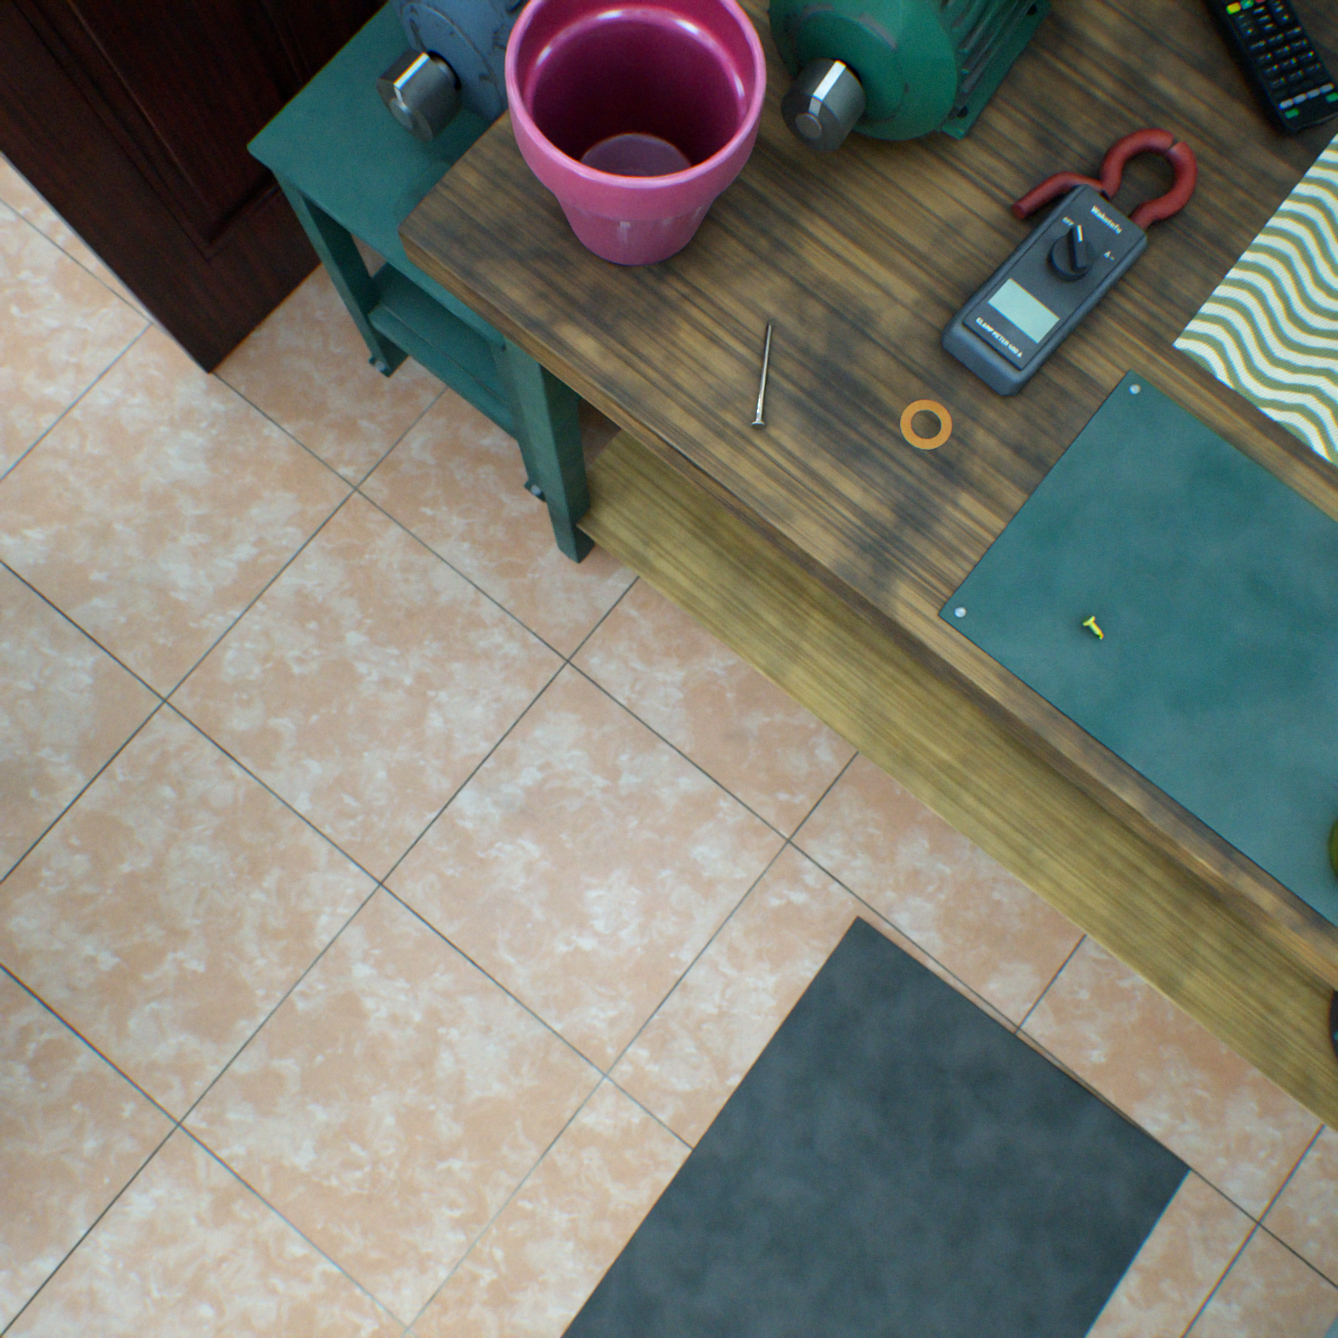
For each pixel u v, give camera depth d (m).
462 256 0.696
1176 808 0.653
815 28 0.626
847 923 1.479
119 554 1.532
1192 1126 1.449
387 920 1.463
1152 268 0.708
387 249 1.068
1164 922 1.293
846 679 1.329
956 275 0.703
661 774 1.504
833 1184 1.421
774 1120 1.432
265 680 1.510
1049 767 1.319
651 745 1.510
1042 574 0.671
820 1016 1.454
